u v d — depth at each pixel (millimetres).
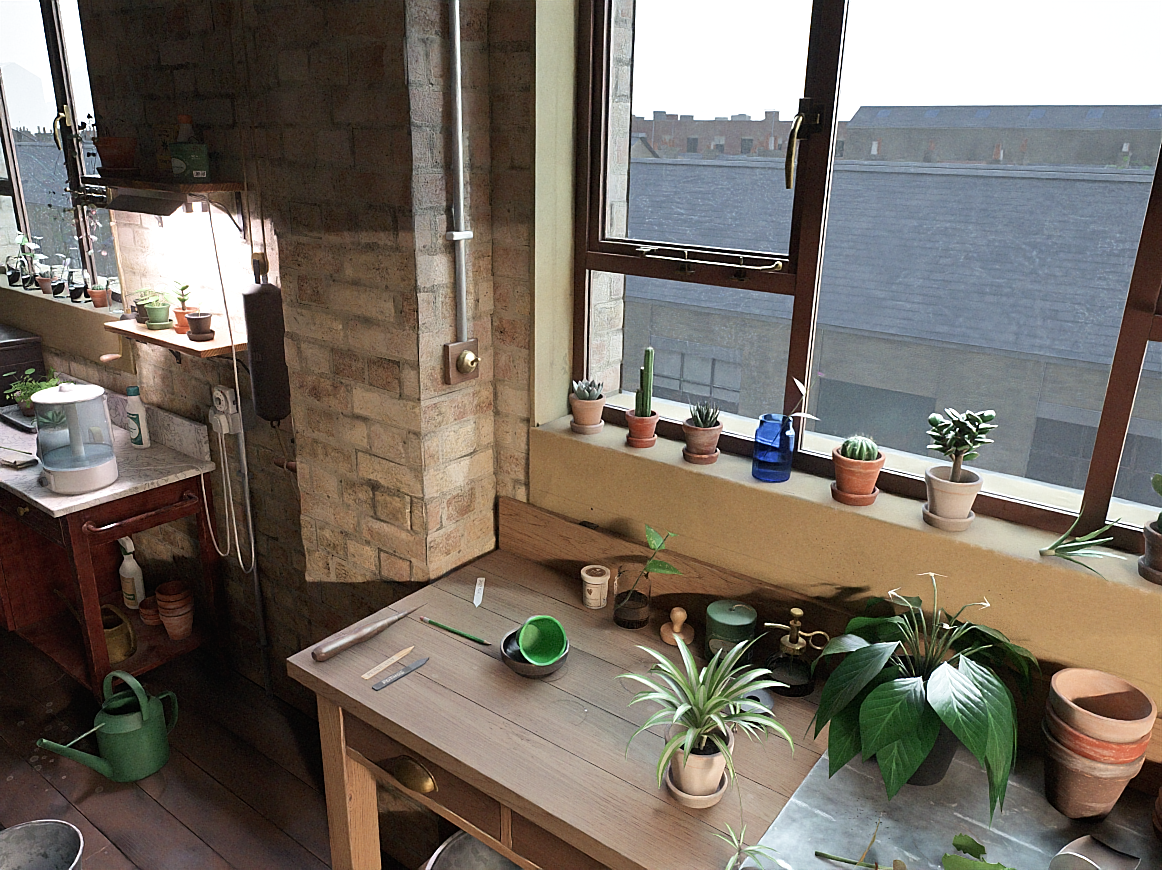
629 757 1344
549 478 1888
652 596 1772
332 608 2142
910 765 1172
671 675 1189
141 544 3234
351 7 1599
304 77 1724
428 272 1696
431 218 1675
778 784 1294
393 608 1752
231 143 2293
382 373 1808
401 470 1847
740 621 1547
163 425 2828
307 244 1850
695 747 1250
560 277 1846
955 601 1412
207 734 2711
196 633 2945
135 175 2415
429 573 1879
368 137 1659
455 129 1650
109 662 2609
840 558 1517
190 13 2259
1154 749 1269
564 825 1218
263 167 2241
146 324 2500
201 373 2677
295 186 1825
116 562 3175
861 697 1228
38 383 3057
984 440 1357
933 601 1434
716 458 1696
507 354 1888
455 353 1774
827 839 1194
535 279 1781
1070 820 1237
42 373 3328
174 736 2699
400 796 2167
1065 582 1303
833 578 1534
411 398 1767
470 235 1731
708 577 1675
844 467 1493
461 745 1362
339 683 1509
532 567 1932
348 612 2104
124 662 2776
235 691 2923
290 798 2458
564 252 1840
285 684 2844
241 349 2372
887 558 1464
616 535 1796
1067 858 1091
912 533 1427
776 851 1154
